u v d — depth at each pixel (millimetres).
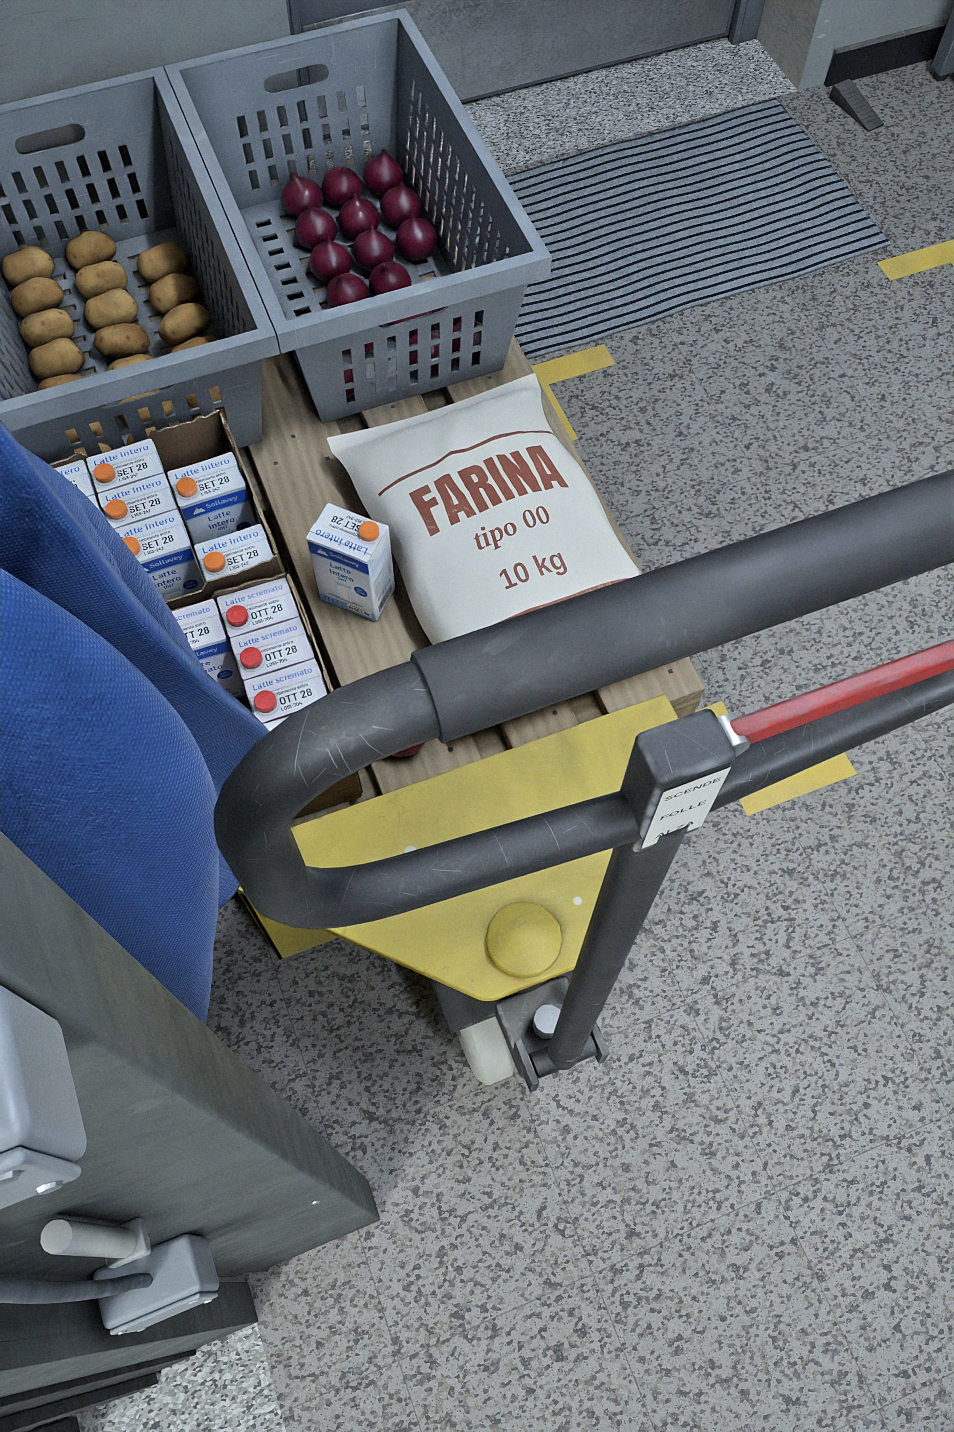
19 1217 539
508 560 1524
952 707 1727
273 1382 1332
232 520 1585
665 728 517
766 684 1744
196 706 934
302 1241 1243
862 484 1913
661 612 376
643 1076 1487
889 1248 1398
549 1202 1419
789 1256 1393
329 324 1551
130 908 832
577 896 1237
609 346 2047
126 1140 484
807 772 1678
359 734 363
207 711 951
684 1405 1324
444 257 1932
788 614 391
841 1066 1493
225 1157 610
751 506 1892
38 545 685
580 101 2343
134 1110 443
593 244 2154
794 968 1550
